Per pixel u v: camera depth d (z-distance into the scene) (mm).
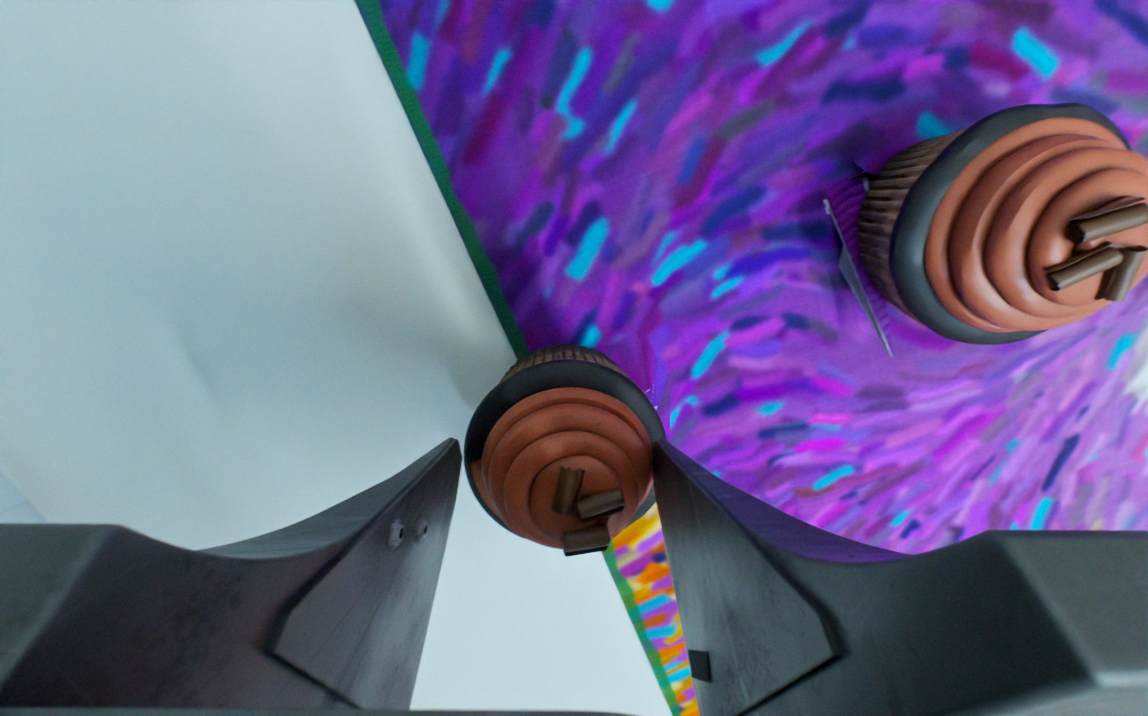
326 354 181
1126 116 162
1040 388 194
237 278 171
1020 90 158
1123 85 158
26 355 177
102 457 192
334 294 174
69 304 172
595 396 144
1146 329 187
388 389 186
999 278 125
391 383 186
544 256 171
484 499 159
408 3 145
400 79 151
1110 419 200
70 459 192
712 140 160
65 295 171
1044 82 157
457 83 152
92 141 155
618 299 176
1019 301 126
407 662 109
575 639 232
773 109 157
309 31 147
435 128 156
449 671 237
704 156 161
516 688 242
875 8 149
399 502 99
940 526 216
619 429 139
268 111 154
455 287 174
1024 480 209
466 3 145
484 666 236
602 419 138
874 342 183
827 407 190
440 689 241
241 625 54
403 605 104
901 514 213
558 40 149
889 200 149
